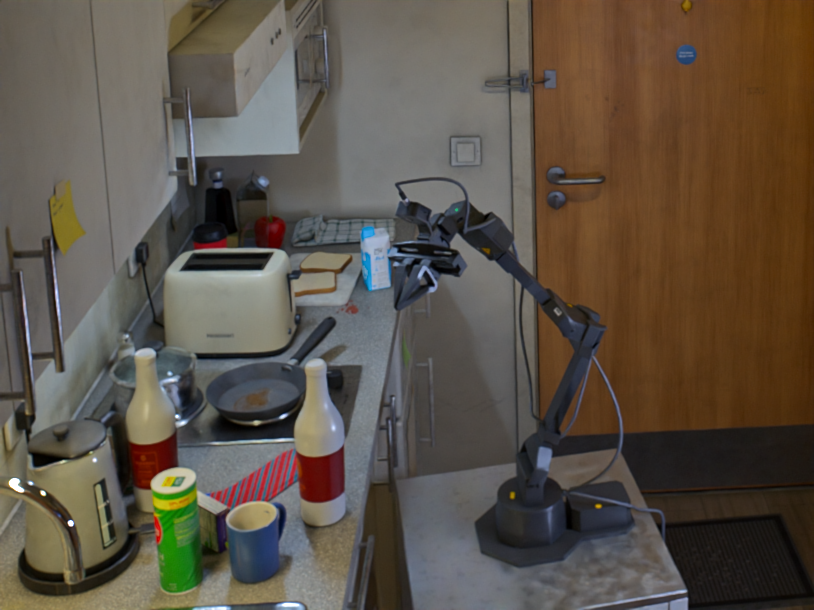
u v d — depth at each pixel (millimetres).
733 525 3589
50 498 1646
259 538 1962
